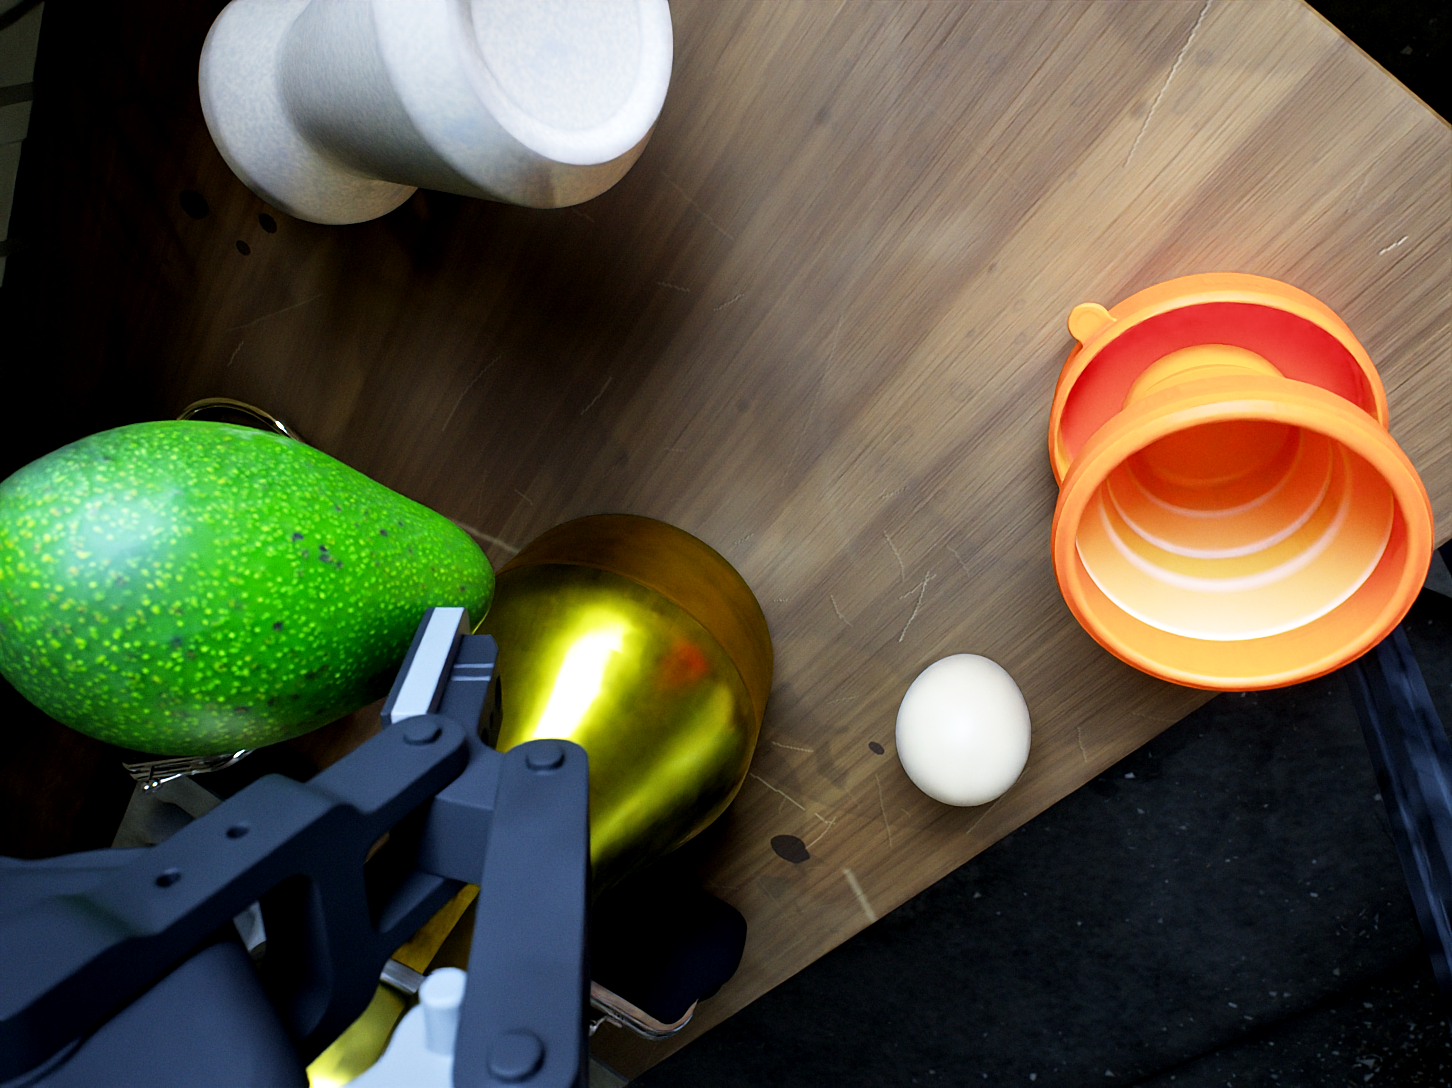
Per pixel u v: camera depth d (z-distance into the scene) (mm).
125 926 105
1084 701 358
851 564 359
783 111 290
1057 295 292
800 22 277
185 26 334
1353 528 249
